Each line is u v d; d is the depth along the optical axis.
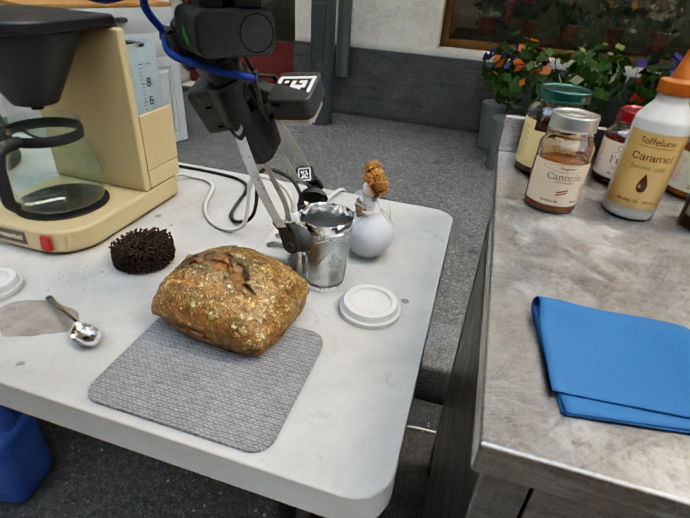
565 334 0.380
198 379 0.500
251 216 0.784
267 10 0.399
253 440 0.440
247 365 0.521
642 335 0.381
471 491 0.368
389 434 0.460
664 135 0.533
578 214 0.598
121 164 0.784
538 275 0.468
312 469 0.423
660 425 0.309
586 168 0.566
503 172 0.711
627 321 0.390
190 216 0.821
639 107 0.678
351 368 0.533
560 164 0.561
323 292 0.654
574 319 0.389
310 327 0.589
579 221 0.580
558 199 0.581
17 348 0.528
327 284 0.644
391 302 0.619
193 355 0.530
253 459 0.428
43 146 0.656
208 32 0.378
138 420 0.457
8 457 1.020
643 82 2.463
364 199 0.692
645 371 0.352
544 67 2.437
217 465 0.440
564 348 0.365
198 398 0.478
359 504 0.409
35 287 0.625
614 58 2.731
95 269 0.668
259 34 0.403
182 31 0.397
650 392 0.332
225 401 0.477
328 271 0.631
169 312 0.529
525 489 0.336
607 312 0.397
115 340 0.548
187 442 0.440
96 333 0.548
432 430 1.334
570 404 0.321
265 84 0.475
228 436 0.442
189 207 0.850
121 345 0.542
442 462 0.765
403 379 0.523
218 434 0.444
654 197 0.571
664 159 0.545
